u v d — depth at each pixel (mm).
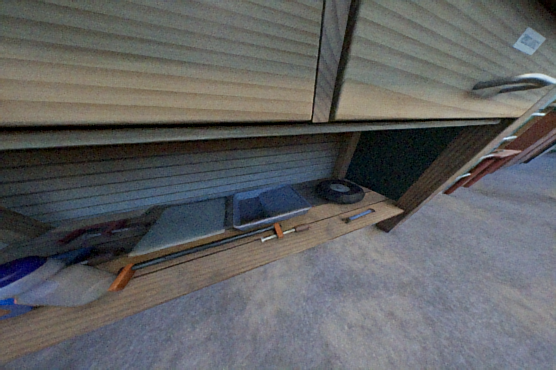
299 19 69
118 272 320
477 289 419
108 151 461
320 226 469
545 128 1039
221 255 373
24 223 448
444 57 116
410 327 345
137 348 326
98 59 56
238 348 321
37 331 240
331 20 77
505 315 361
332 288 434
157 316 382
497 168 1286
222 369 294
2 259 384
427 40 101
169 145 516
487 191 999
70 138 80
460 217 737
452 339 324
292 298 412
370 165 789
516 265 484
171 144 516
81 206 540
